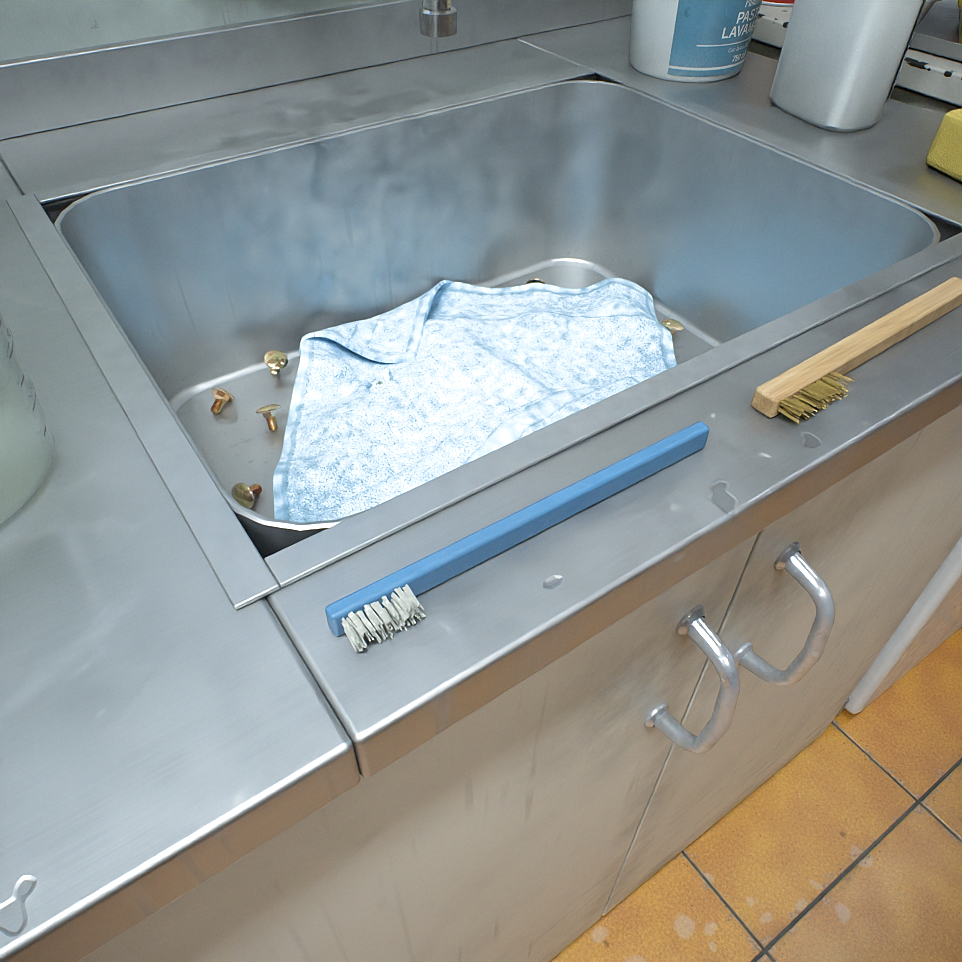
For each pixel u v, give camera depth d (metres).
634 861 0.804
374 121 0.612
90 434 0.347
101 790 0.232
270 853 0.302
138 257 0.559
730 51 0.678
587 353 0.677
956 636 1.315
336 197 0.623
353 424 0.580
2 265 0.453
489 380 0.621
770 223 0.609
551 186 0.745
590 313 0.702
